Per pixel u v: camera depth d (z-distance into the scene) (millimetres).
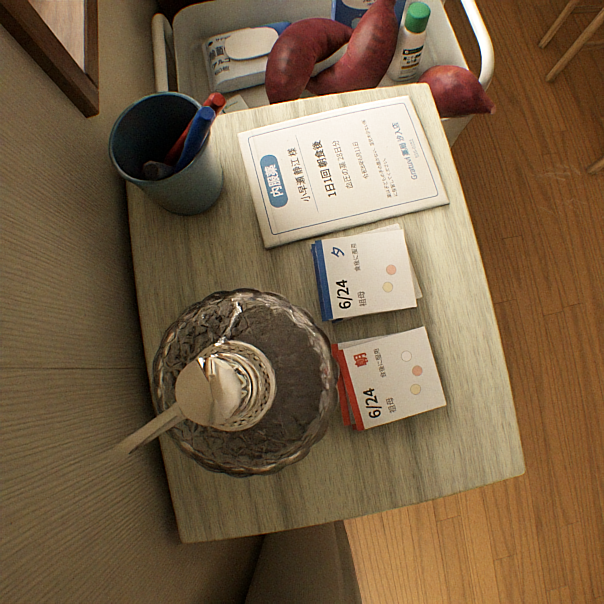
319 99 368
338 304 325
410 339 322
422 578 1115
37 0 309
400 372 318
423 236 350
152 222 352
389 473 323
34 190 230
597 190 1287
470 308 341
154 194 290
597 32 1384
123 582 235
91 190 312
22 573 158
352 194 350
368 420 313
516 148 1305
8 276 196
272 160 354
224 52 573
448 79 477
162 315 340
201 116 222
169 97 280
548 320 1224
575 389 1193
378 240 333
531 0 1401
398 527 1138
